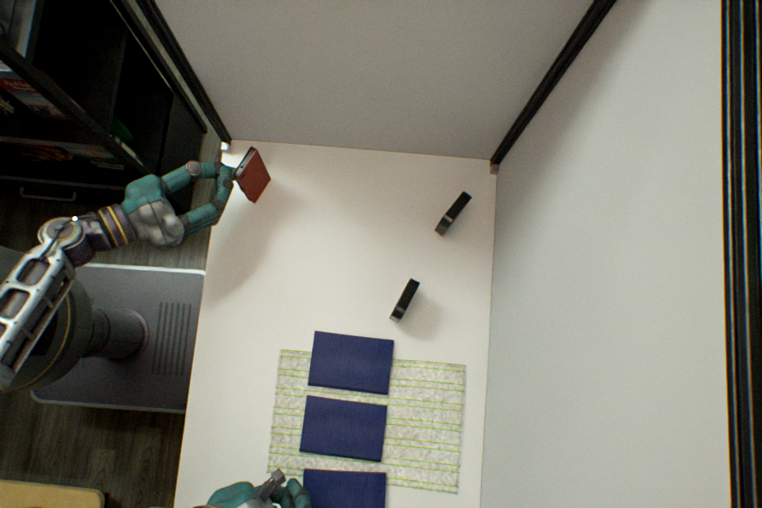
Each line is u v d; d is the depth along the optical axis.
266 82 0.841
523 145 0.884
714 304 0.368
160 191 0.852
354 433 0.965
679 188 0.423
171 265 1.861
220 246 1.041
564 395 0.617
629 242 0.495
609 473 0.494
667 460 0.406
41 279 0.725
